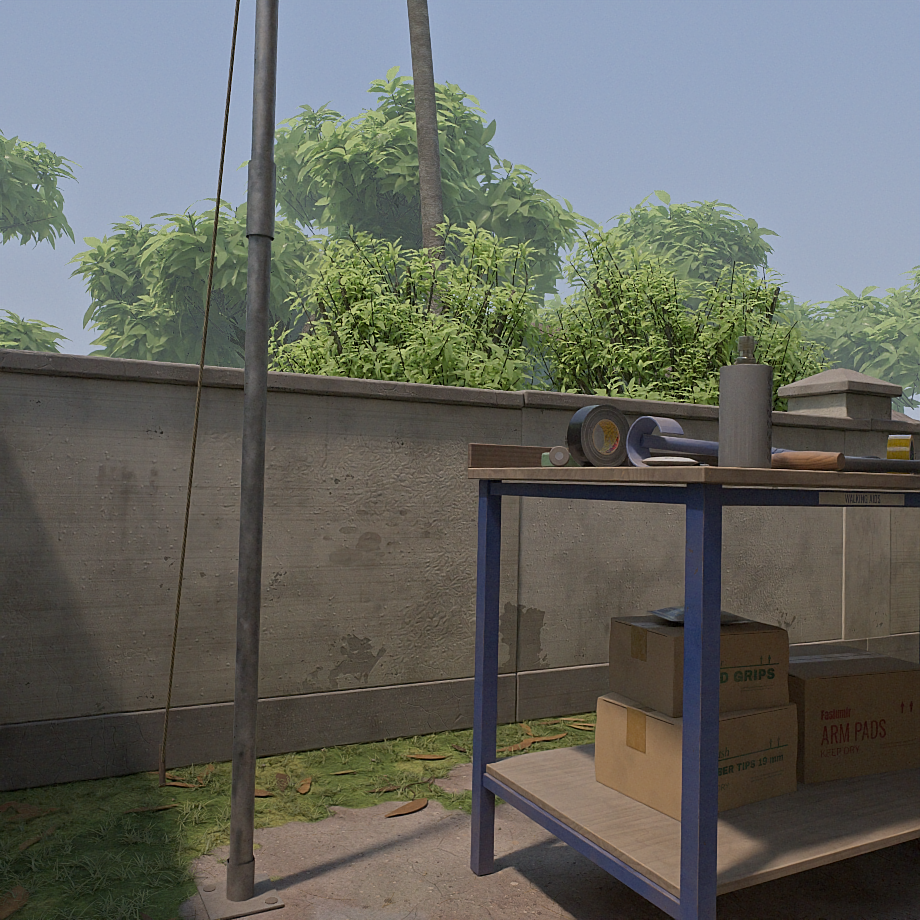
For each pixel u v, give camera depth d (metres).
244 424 1.510
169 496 2.153
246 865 1.483
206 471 2.197
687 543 1.126
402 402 2.466
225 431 2.222
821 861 1.246
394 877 1.595
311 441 2.333
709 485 1.107
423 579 2.490
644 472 1.184
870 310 21.439
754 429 1.188
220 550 2.212
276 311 15.764
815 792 1.506
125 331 15.357
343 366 5.040
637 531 2.884
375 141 15.049
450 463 2.539
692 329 5.901
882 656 1.768
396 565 2.450
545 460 1.621
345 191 15.600
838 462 1.199
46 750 2.007
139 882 1.553
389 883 1.571
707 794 1.097
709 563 1.105
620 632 1.553
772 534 3.194
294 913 1.455
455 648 2.538
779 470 1.145
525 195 16.426
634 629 1.511
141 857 1.633
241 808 1.485
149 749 2.117
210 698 2.194
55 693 2.022
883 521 3.493
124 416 2.104
